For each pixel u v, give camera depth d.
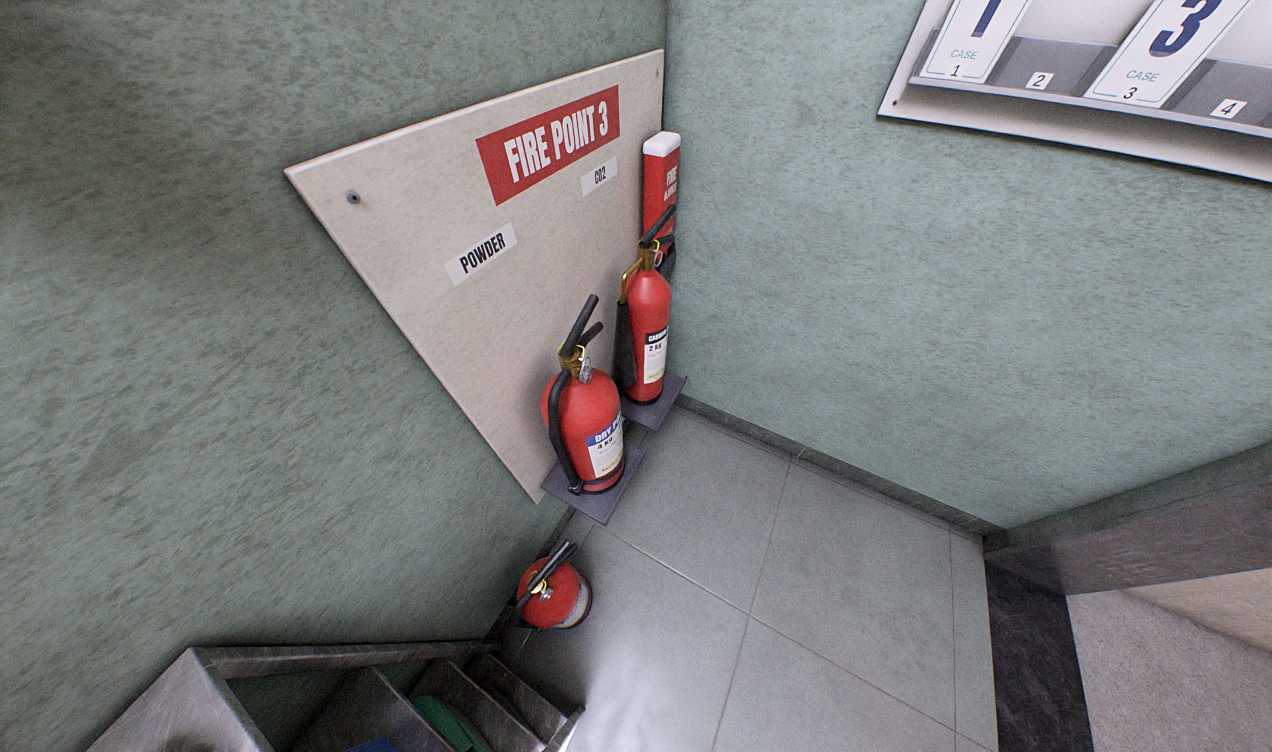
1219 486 0.587
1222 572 0.671
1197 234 0.439
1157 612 0.927
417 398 0.406
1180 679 0.828
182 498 0.242
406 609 0.530
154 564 0.238
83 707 0.223
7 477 0.168
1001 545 0.997
